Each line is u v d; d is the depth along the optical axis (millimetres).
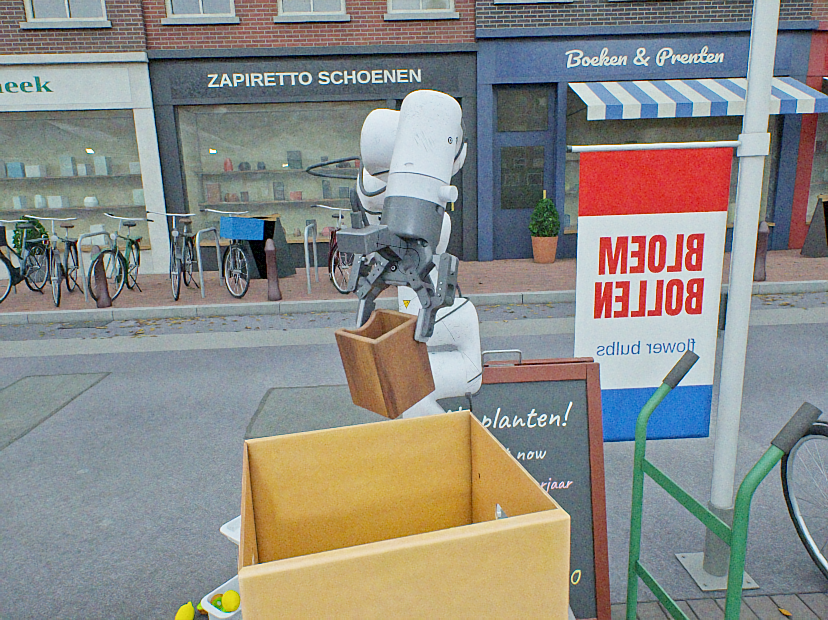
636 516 1438
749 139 1947
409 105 691
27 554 2591
